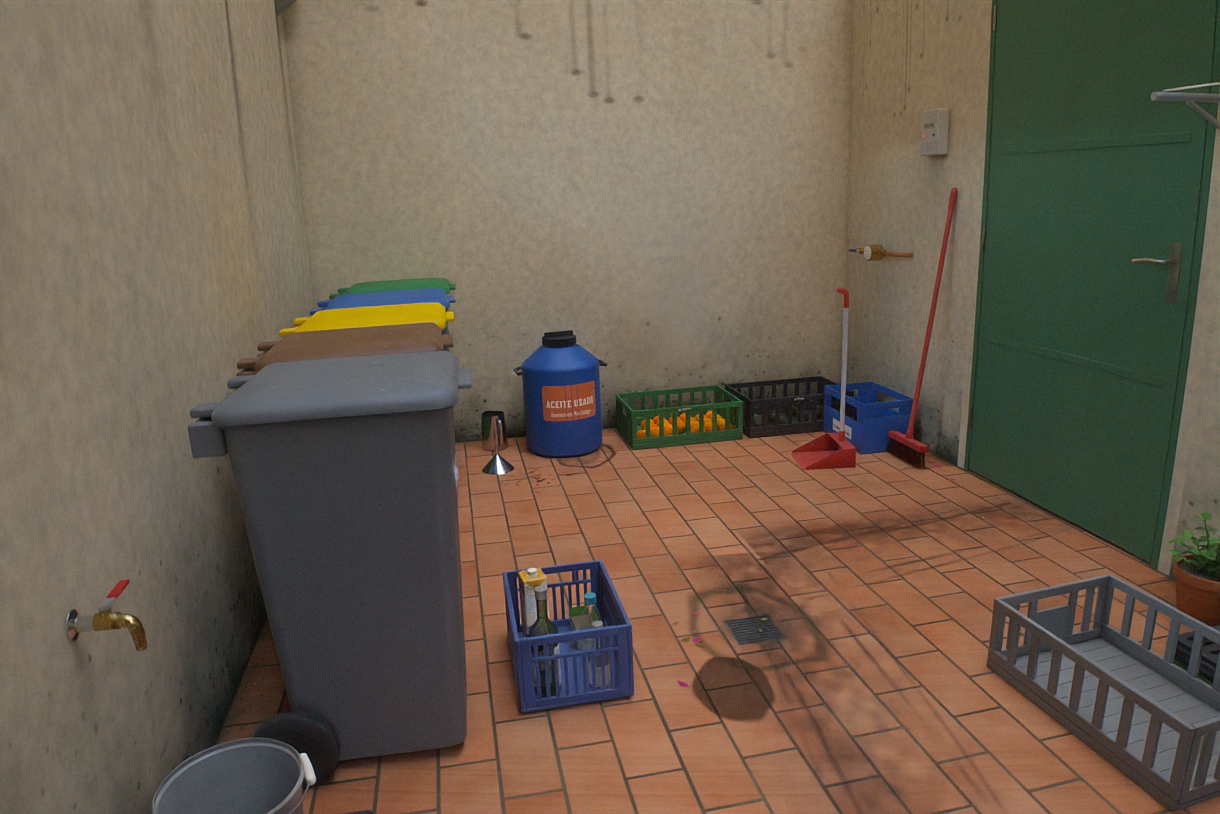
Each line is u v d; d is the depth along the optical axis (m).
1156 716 1.606
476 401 4.361
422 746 1.856
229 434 1.580
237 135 2.723
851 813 1.651
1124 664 2.083
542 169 4.135
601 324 4.395
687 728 1.957
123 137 1.704
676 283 4.423
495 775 1.816
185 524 1.910
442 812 1.705
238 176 2.701
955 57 3.424
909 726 1.917
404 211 4.050
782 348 4.641
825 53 4.276
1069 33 2.769
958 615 2.409
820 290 4.601
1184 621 1.941
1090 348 2.834
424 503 1.686
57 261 1.367
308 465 1.620
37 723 1.161
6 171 1.211
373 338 2.229
